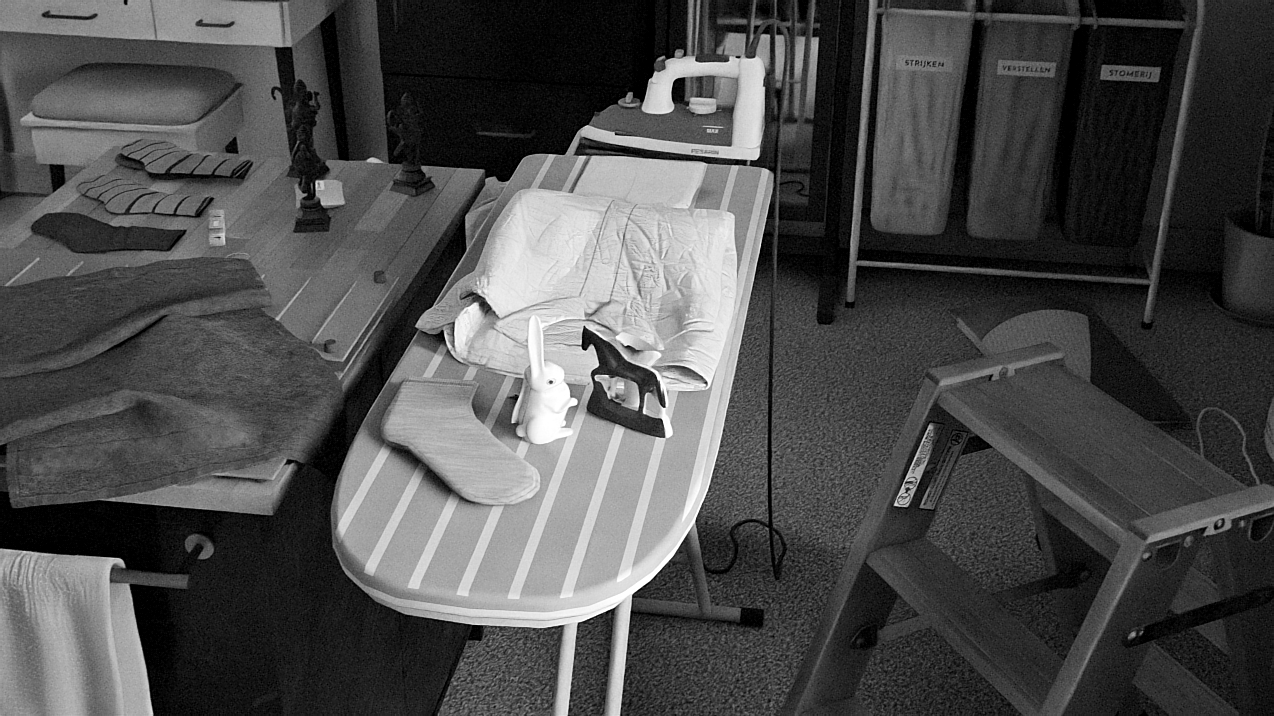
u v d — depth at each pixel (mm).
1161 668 2313
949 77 3765
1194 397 3630
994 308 3820
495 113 3885
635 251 1972
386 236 2226
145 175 2421
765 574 3007
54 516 1727
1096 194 3845
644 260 1959
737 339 1891
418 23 3810
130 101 3943
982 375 2091
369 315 1935
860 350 3821
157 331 1838
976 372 2085
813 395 3623
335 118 4334
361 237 2222
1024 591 2311
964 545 3098
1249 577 1862
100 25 3909
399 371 1804
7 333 1880
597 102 3833
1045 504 2251
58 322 1895
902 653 2802
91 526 1725
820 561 3046
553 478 1606
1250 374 3730
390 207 2319
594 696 2692
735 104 2439
